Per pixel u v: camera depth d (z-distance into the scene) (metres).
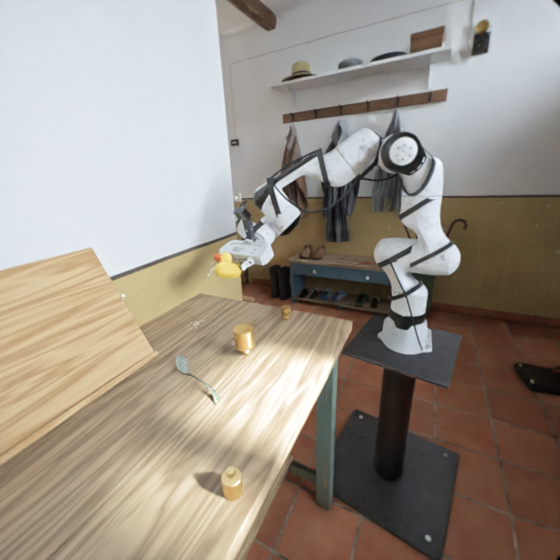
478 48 1.951
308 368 0.719
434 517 1.105
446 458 1.321
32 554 0.383
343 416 1.597
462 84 2.084
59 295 0.671
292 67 2.352
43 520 0.424
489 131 2.098
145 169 0.921
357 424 1.526
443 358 0.978
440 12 2.014
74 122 0.724
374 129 2.438
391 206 2.517
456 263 0.871
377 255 0.989
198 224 1.167
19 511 0.437
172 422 0.583
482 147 2.145
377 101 2.347
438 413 1.577
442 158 2.282
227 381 0.691
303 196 2.844
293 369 0.719
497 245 2.299
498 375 1.825
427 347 1.025
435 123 2.230
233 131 3.056
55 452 0.532
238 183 3.236
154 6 0.879
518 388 1.713
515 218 2.191
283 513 1.158
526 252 2.228
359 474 1.276
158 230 0.996
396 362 0.974
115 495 0.453
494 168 2.152
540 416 1.520
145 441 0.544
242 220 0.977
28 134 0.646
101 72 0.766
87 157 0.762
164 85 0.944
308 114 2.630
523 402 1.613
